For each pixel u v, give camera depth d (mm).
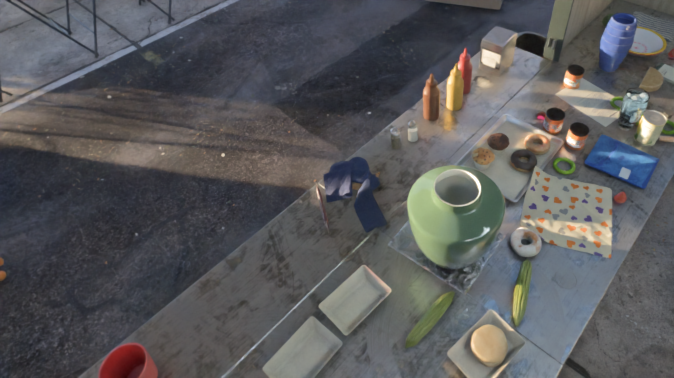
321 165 2820
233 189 2711
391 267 1307
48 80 3533
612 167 1526
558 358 1120
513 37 1845
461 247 1088
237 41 3825
